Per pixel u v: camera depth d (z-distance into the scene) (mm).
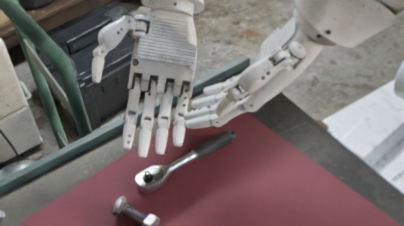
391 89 1559
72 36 2081
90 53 2094
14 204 766
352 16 526
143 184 724
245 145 754
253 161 734
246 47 2349
